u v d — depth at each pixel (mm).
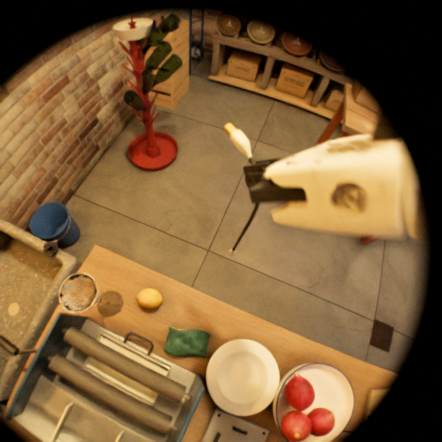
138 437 415
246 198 1767
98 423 424
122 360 447
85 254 1617
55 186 1584
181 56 1789
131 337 576
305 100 2134
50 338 446
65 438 410
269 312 1460
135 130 2047
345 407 480
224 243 1634
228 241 1639
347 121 920
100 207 1754
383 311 1437
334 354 551
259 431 483
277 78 2271
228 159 1907
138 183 1829
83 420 426
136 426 491
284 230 1667
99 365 523
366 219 106
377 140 107
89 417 428
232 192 1787
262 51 1818
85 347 453
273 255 1598
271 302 1482
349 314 1441
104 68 1466
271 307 1471
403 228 98
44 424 419
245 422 492
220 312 596
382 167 91
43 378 454
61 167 1558
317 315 1446
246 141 232
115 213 1733
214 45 1953
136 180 1840
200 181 1828
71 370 438
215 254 1605
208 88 2272
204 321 589
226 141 1983
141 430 488
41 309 641
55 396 442
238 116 2105
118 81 1673
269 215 1712
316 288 1510
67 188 1711
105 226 1695
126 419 497
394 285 1501
